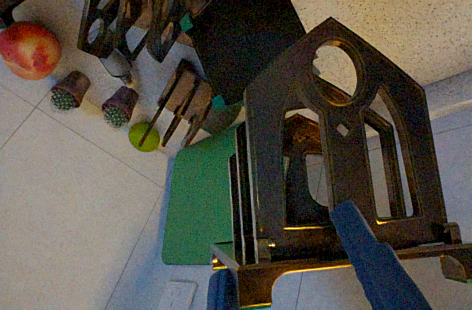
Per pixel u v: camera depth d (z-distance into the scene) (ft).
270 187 0.501
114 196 2.241
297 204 0.711
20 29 1.632
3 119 1.924
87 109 2.264
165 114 2.117
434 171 0.556
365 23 1.246
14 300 1.757
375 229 0.518
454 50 1.230
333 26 0.576
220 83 1.240
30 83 2.067
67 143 2.125
